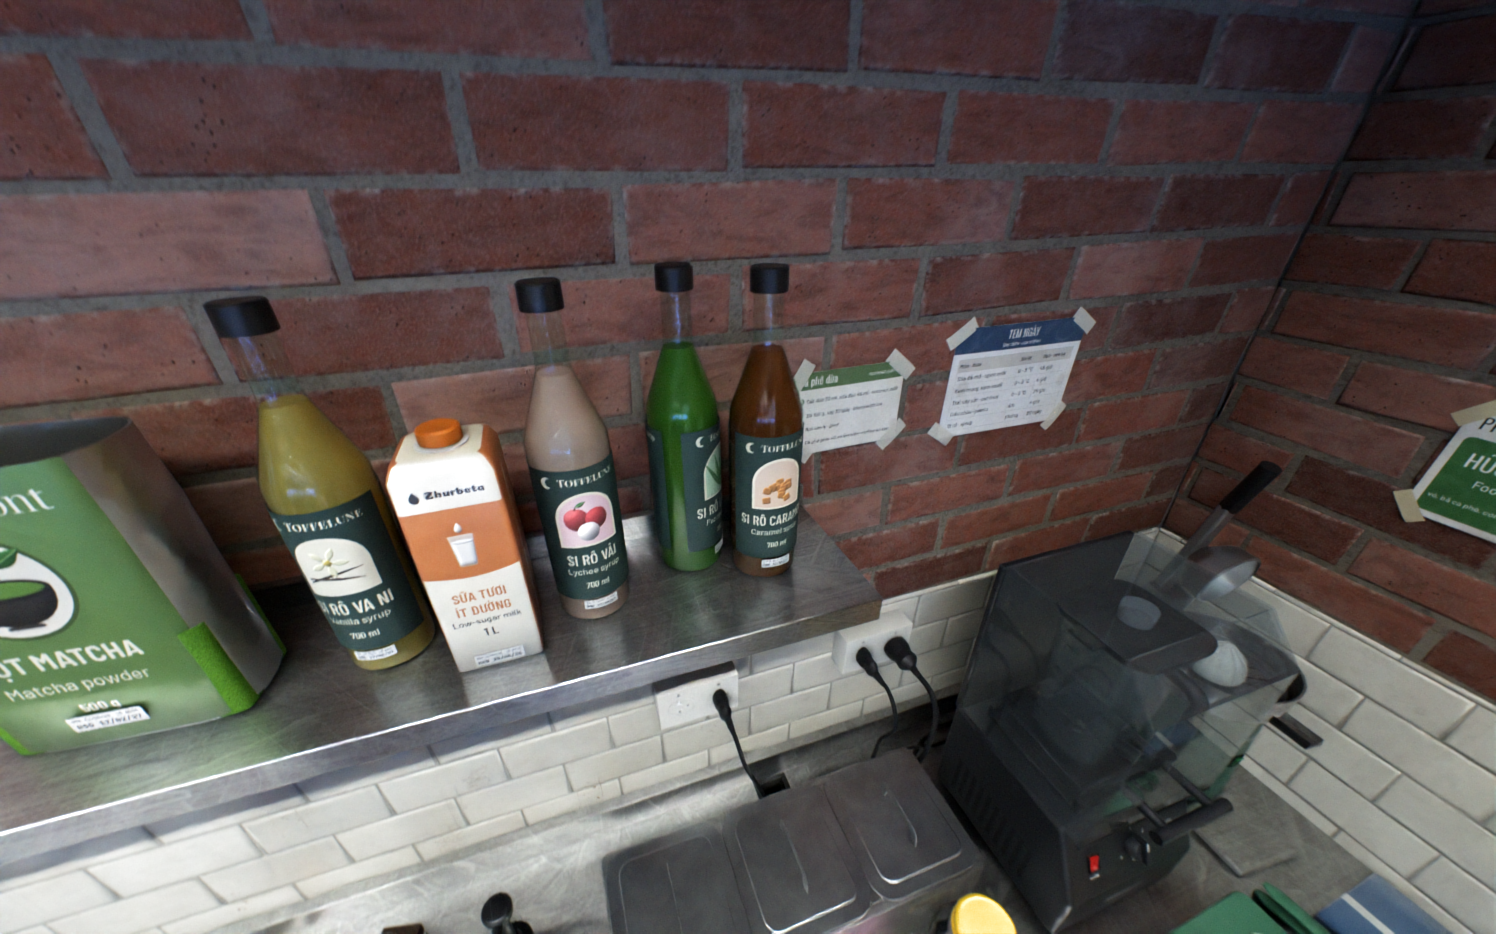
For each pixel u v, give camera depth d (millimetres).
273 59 361
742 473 503
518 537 437
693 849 726
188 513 387
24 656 355
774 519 521
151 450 367
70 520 324
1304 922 734
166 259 390
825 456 677
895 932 721
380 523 417
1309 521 816
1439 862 748
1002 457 790
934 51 490
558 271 480
